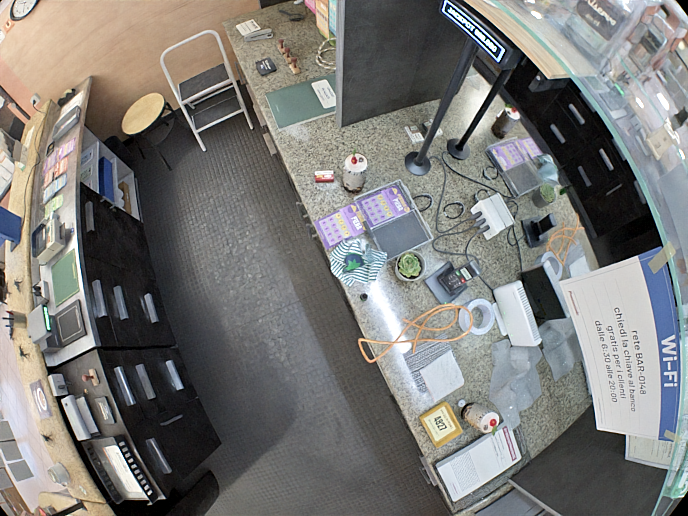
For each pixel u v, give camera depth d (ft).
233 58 6.038
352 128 3.556
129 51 4.158
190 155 6.487
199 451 3.845
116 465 2.330
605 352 0.915
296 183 3.372
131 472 2.335
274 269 5.864
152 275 5.328
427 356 2.932
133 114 5.104
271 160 6.431
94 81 4.180
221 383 5.310
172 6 3.772
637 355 0.700
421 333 2.992
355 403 5.272
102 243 3.848
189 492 3.659
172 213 6.132
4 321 5.630
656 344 0.586
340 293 5.207
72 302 2.801
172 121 6.768
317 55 3.867
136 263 4.833
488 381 2.858
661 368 0.543
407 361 2.921
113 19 3.137
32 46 1.981
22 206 2.851
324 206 3.303
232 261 5.891
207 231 6.035
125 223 4.866
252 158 6.446
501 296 2.875
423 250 3.199
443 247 3.209
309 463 4.946
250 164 6.409
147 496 2.109
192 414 4.353
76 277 2.923
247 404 5.225
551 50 0.687
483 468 2.571
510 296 2.700
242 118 6.729
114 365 3.033
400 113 3.630
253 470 4.863
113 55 3.957
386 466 4.934
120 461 2.356
